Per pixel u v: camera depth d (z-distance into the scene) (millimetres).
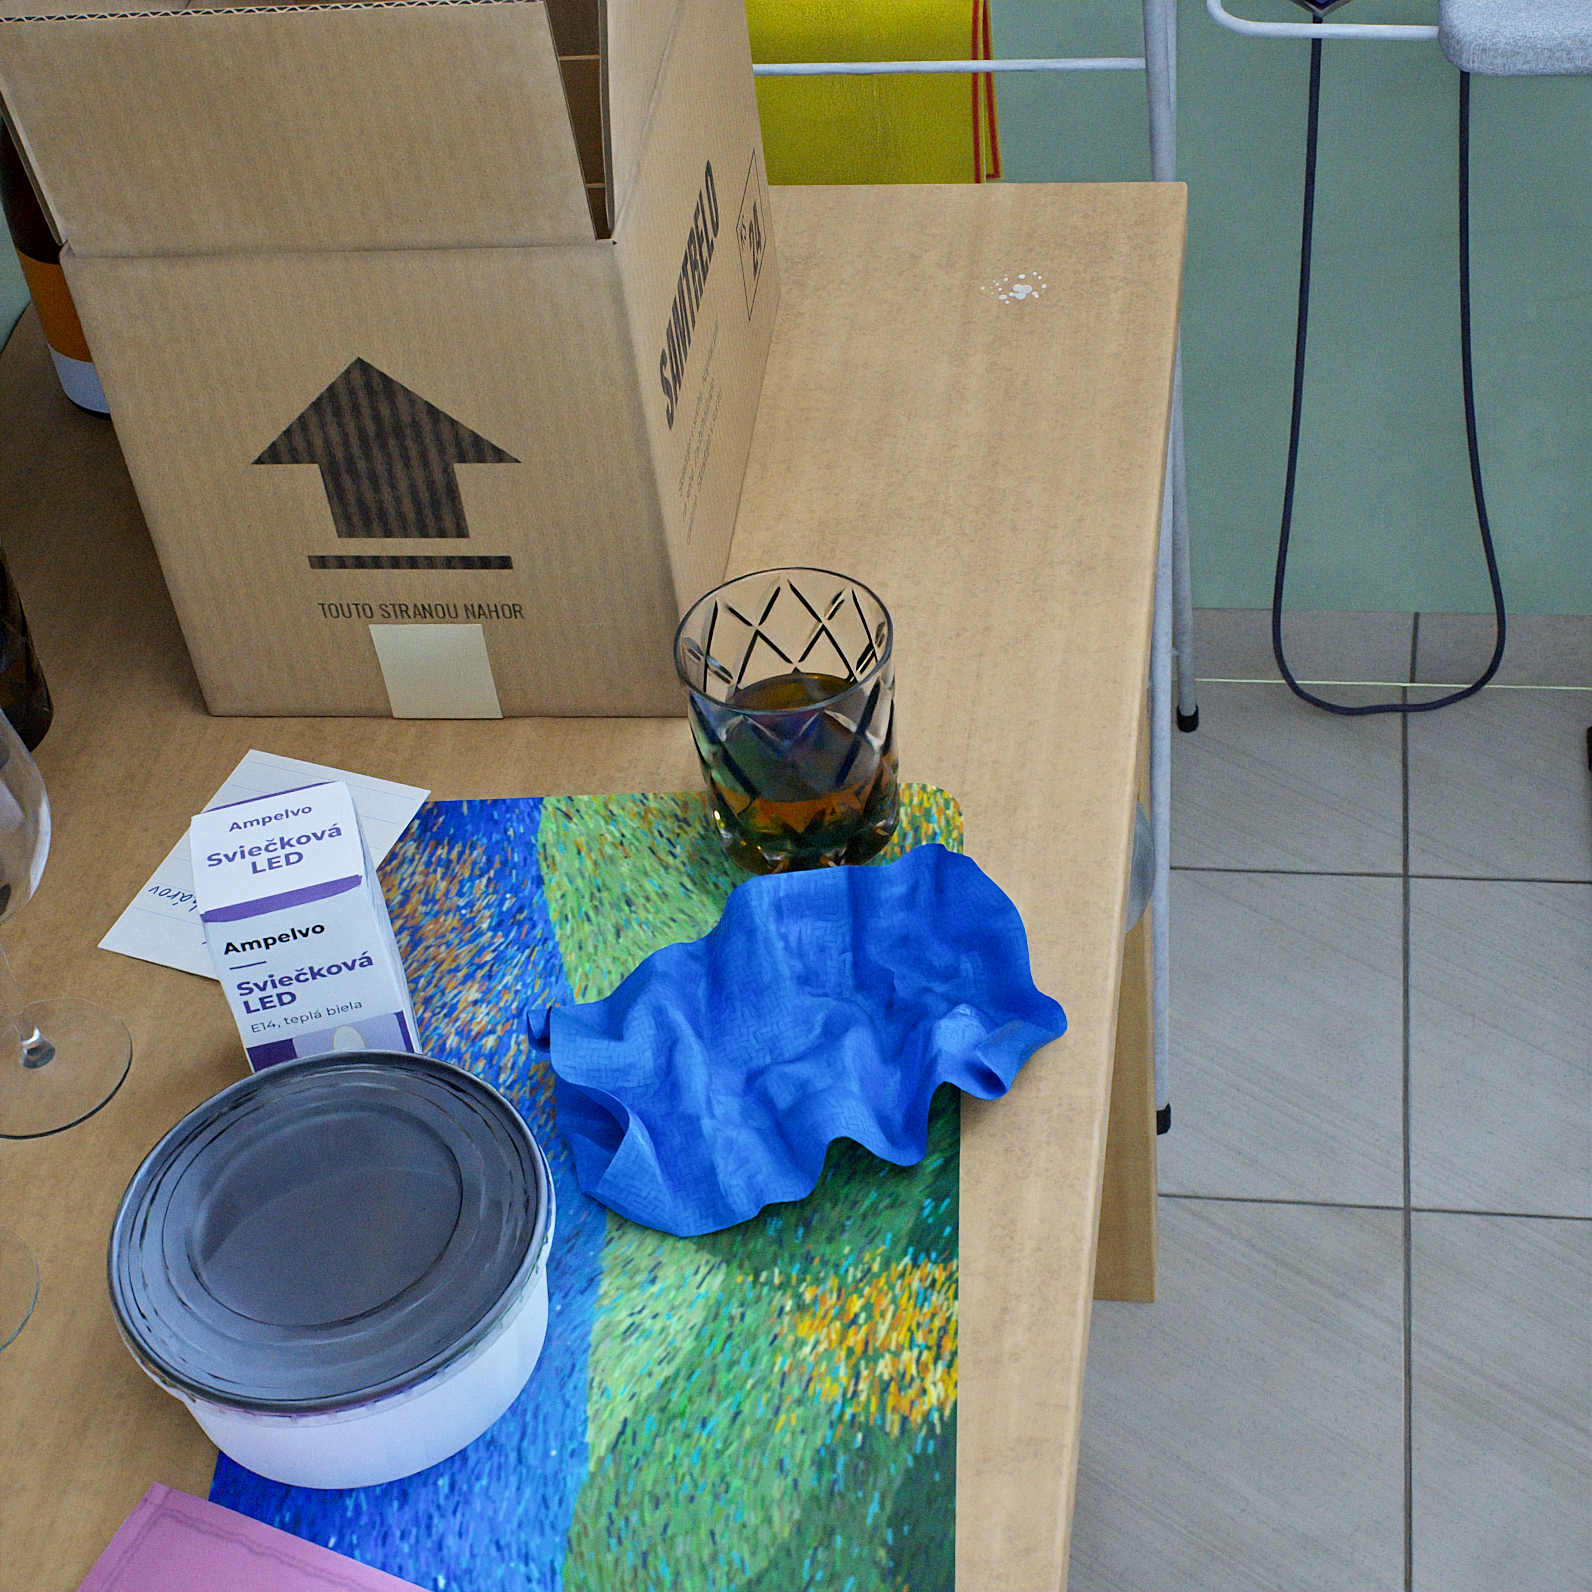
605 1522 938
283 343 1101
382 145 1025
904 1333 979
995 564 1267
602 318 1074
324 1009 1031
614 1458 956
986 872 1133
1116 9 2056
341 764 1219
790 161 1888
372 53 993
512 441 1120
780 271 1449
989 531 1283
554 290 1068
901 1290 991
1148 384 1348
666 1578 921
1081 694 1200
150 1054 1112
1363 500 2330
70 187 1056
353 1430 927
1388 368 2237
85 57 1008
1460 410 2254
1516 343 2202
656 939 1123
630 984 1072
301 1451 938
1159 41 1692
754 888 1068
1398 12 2024
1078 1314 979
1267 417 2287
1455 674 2441
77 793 1225
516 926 1137
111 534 1353
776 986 1056
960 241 1450
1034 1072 1057
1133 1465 1943
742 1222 1020
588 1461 956
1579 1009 2184
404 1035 1050
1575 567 2345
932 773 1176
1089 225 1448
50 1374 1008
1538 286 2164
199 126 1027
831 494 1315
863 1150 1037
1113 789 1158
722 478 1268
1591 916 2250
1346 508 2339
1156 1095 2124
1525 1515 1884
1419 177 2114
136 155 1041
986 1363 969
